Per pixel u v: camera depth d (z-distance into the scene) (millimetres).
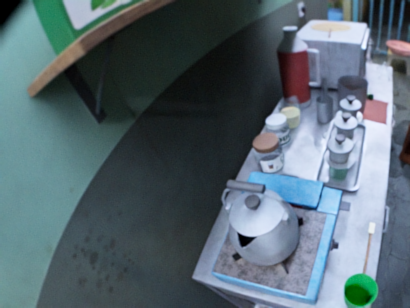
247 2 529
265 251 513
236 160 845
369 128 921
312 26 920
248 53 676
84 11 95
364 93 843
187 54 430
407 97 2218
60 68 110
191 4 345
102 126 303
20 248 190
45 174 217
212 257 724
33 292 219
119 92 307
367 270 675
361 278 592
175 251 622
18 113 127
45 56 122
